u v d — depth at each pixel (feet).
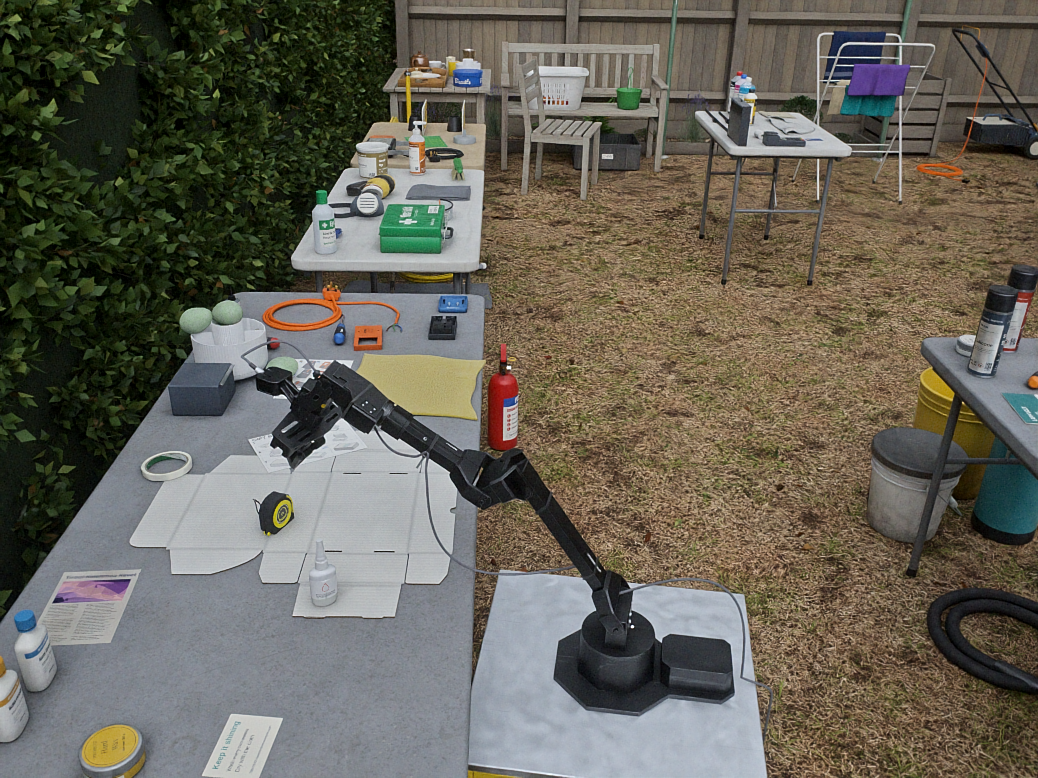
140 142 8.678
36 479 6.696
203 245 9.629
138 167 8.665
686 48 25.810
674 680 4.984
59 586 4.995
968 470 10.057
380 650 4.601
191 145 9.574
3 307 6.290
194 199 10.551
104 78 8.108
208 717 4.202
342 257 9.826
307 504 5.706
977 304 15.558
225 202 10.549
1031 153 25.099
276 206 13.121
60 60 6.256
